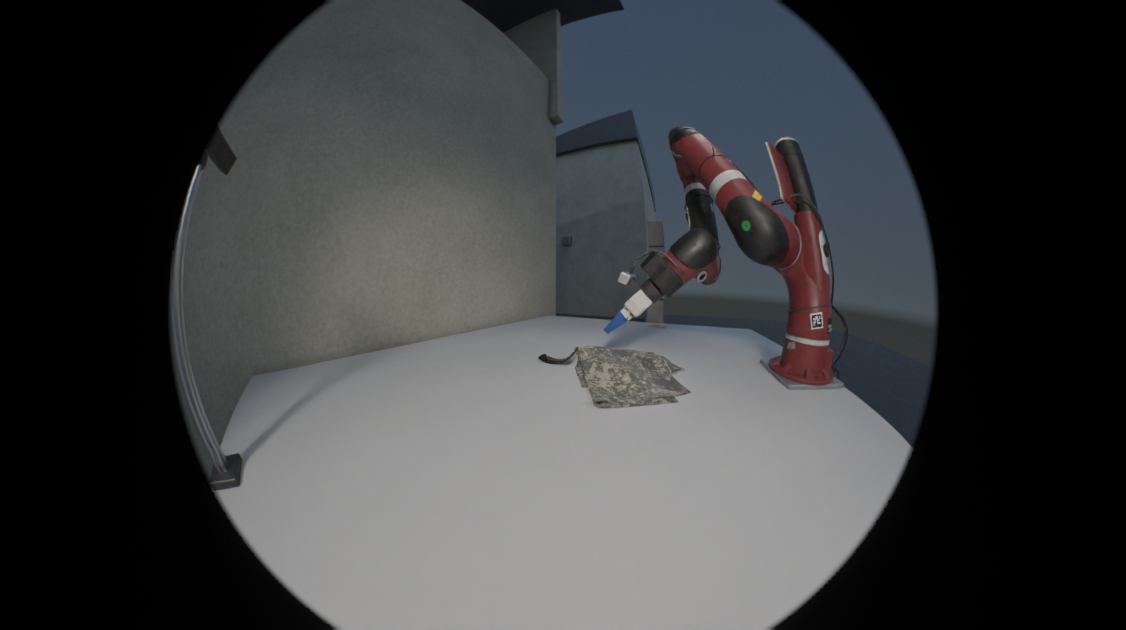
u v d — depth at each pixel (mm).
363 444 178
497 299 1149
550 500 155
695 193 522
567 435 262
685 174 552
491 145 965
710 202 505
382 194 550
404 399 315
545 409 330
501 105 954
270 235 224
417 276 735
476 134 860
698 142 374
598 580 70
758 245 289
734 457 164
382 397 305
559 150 5728
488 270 1075
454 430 256
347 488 104
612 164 5173
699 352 590
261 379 181
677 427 253
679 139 423
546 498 157
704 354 566
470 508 136
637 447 226
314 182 315
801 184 229
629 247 5288
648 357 500
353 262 505
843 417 105
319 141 269
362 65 225
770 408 231
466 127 795
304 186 287
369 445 181
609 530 117
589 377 424
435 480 161
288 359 306
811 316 256
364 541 60
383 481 136
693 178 532
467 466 192
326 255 416
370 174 486
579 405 342
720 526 87
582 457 217
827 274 223
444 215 808
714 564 53
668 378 416
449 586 53
